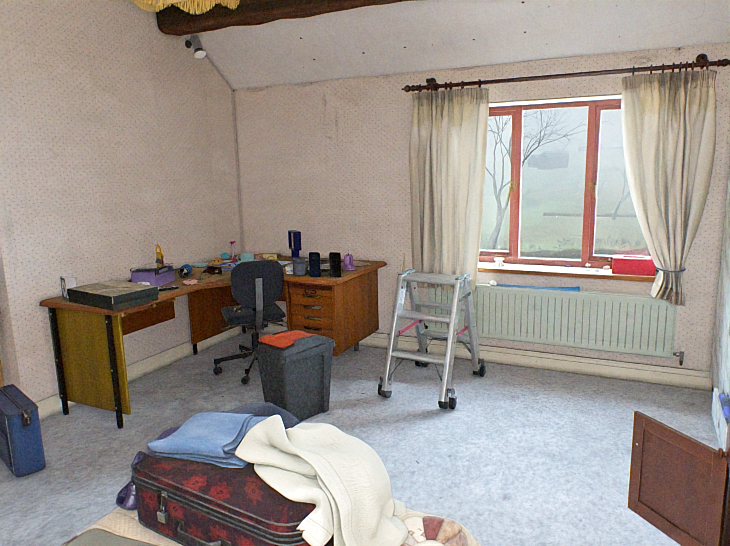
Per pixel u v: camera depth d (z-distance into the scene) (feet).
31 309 11.092
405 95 13.865
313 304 13.140
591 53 11.931
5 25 10.316
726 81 11.039
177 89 14.144
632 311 12.196
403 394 12.223
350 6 11.652
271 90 15.464
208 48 14.762
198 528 4.621
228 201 16.138
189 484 4.689
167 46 13.768
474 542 5.083
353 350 15.184
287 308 13.366
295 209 15.814
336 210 15.261
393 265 14.824
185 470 4.839
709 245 11.657
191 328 14.832
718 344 11.050
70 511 8.301
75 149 11.729
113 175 12.604
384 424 10.839
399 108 13.990
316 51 13.883
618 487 8.590
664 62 11.424
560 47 11.994
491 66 12.876
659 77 11.173
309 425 5.262
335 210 15.274
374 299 14.668
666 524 7.094
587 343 12.721
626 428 10.457
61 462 9.701
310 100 15.007
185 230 14.692
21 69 10.626
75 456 9.894
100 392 11.079
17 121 10.619
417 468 9.253
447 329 14.119
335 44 13.524
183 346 14.846
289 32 13.555
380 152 14.415
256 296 12.673
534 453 9.641
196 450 4.835
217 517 4.453
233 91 15.993
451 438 10.230
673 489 6.967
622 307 12.269
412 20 12.340
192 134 14.704
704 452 6.492
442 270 13.971
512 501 8.299
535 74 12.506
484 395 12.074
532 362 13.631
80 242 11.968
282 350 10.405
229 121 15.965
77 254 11.922
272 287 12.786
